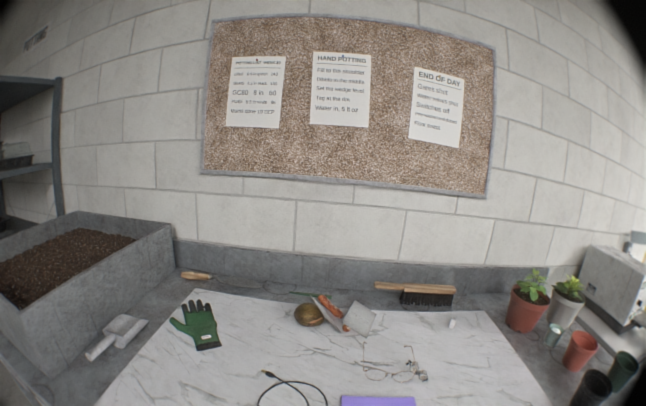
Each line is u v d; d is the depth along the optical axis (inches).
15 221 41.98
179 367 20.47
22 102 37.04
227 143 35.41
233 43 31.58
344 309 33.10
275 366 22.69
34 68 34.45
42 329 13.38
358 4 29.15
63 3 29.68
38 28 31.32
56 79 32.91
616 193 29.73
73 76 34.73
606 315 23.32
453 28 28.40
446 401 17.80
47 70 34.53
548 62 26.80
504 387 17.73
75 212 38.43
